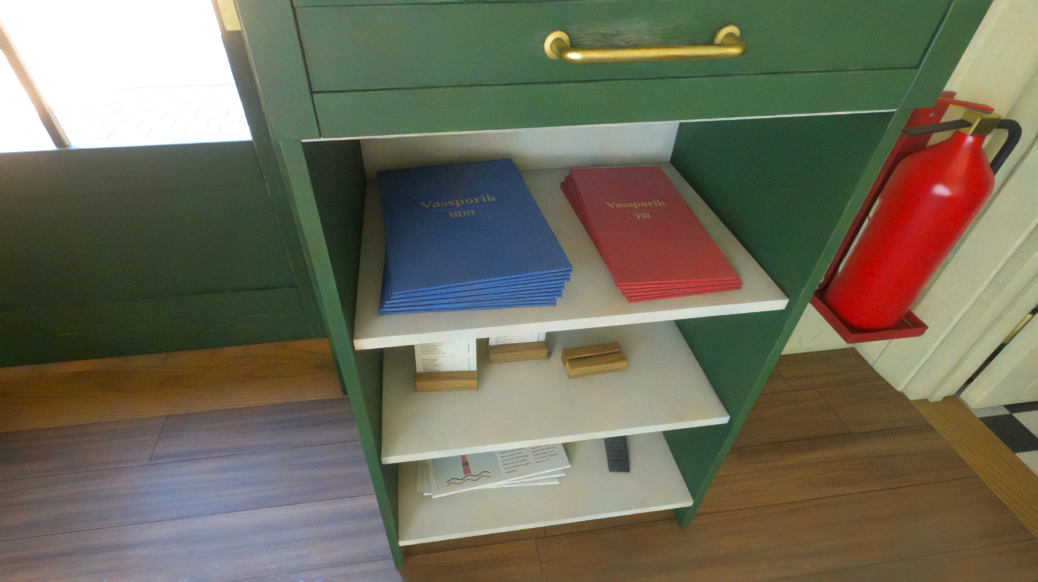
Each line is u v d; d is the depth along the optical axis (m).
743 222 0.768
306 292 1.354
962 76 0.970
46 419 1.259
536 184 0.910
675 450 1.063
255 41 0.372
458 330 0.634
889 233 1.032
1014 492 1.133
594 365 0.894
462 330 0.634
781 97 0.458
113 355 1.400
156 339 1.385
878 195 1.115
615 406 0.860
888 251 1.045
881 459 1.194
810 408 1.302
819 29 0.428
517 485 1.020
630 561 1.019
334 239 0.561
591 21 0.399
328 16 0.372
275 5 0.360
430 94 0.414
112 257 1.219
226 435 1.230
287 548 1.033
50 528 1.060
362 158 0.889
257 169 1.123
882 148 0.533
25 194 1.088
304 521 1.075
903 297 1.084
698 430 0.959
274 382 1.351
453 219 0.733
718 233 0.797
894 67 0.459
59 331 1.325
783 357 1.433
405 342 0.634
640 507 0.992
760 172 0.720
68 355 1.379
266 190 1.165
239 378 1.361
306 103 0.405
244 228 1.219
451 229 0.714
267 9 0.361
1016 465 1.183
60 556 1.018
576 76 0.425
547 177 0.930
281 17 0.365
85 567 1.003
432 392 0.879
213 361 1.405
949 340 1.209
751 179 0.741
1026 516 1.092
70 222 1.149
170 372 1.374
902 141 1.035
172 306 1.324
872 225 1.067
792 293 0.676
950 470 1.174
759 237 0.734
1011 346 1.195
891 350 1.345
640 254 0.705
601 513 0.983
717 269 0.681
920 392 1.304
